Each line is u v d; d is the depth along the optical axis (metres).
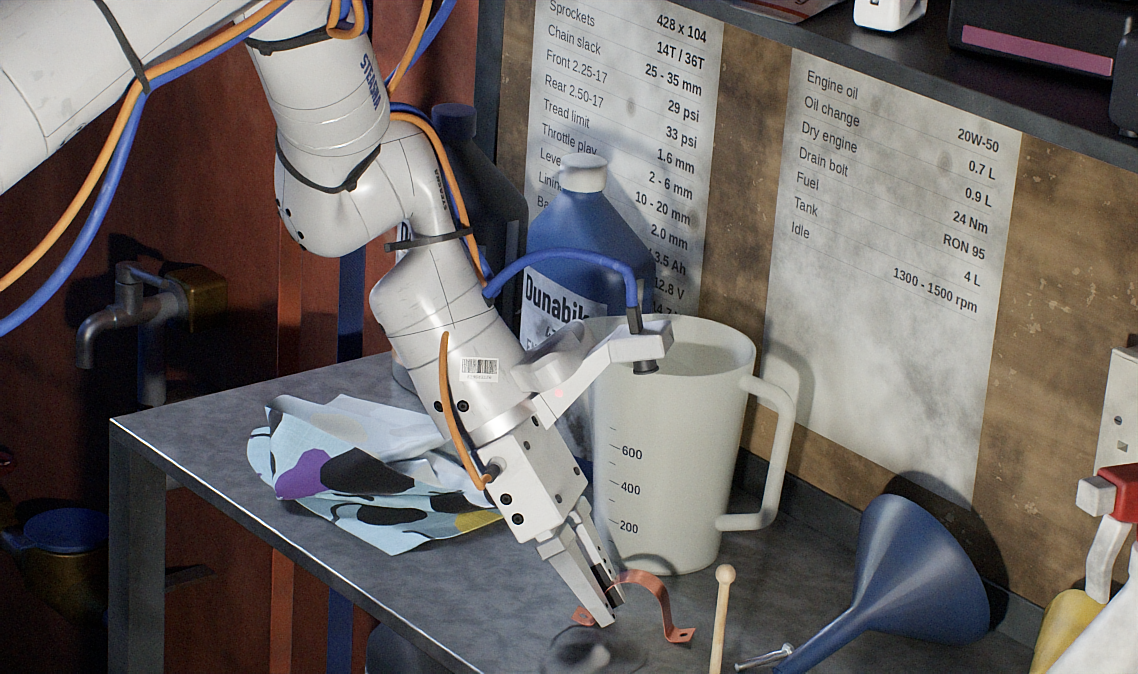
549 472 1.755
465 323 1.726
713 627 1.799
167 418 2.049
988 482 1.807
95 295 2.794
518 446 1.730
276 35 1.573
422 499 1.920
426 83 2.271
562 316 1.965
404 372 2.121
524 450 1.735
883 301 1.849
